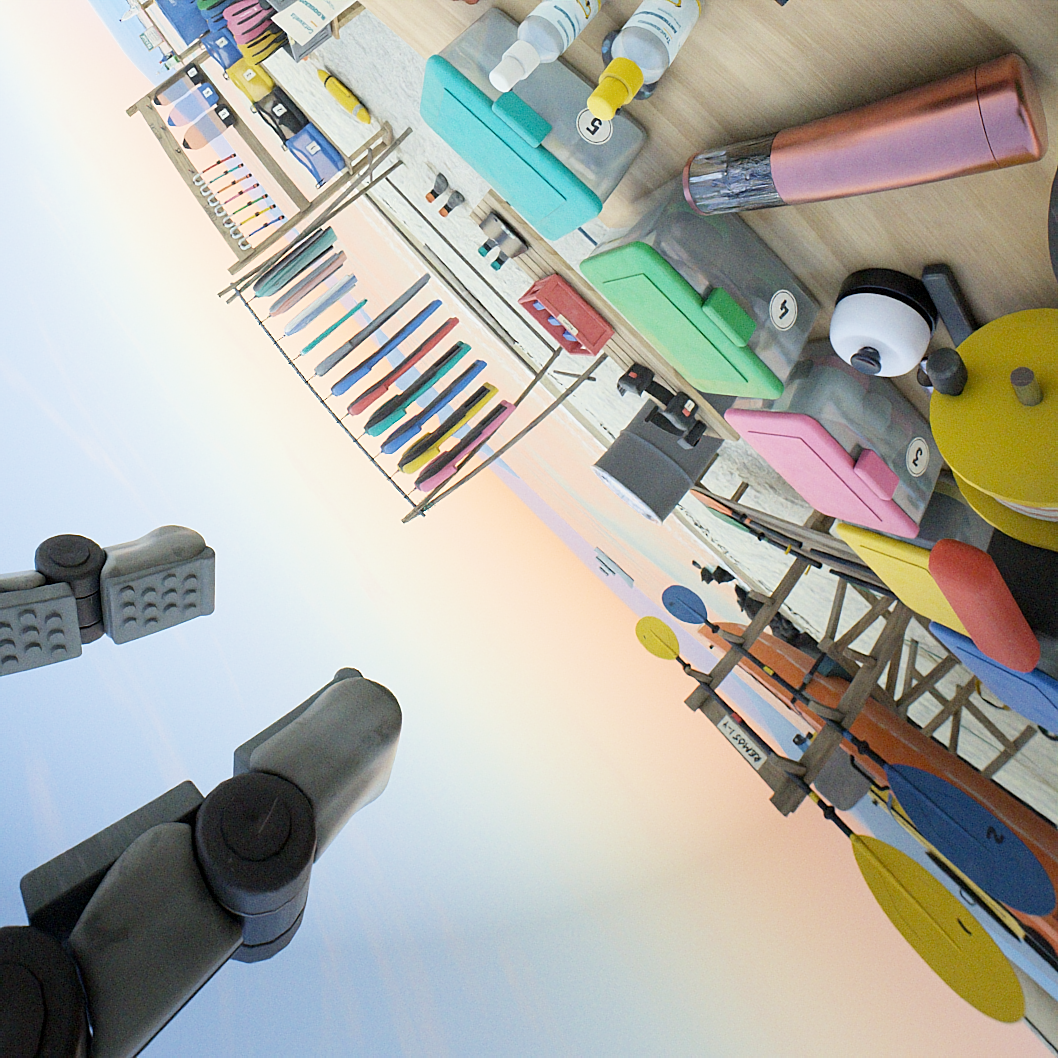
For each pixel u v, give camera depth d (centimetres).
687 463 125.5
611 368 262.1
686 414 99.6
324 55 377.2
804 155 18.4
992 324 8.6
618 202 43.7
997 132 7.5
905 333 13.7
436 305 268.7
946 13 10.6
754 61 22.6
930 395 12.5
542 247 138.1
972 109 8.7
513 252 156.9
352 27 290.5
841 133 16.1
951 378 8.5
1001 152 7.3
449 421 242.7
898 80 14.0
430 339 262.4
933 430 8.4
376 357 259.0
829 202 20.7
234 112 399.7
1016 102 6.7
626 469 137.1
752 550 199.2
